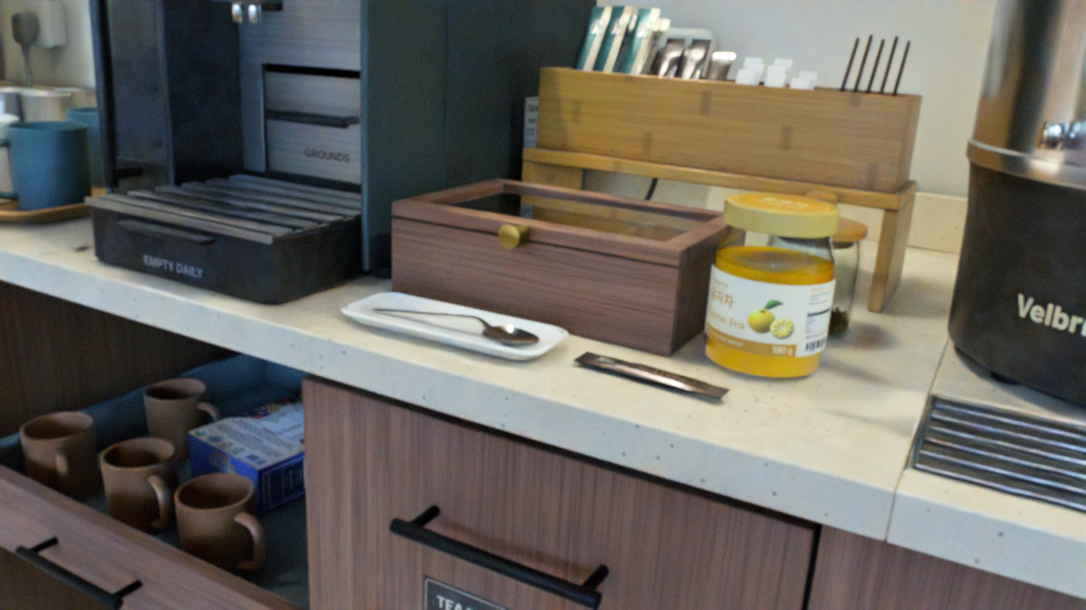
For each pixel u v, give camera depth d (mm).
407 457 621
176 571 795
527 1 850
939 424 513
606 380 550
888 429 501
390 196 725
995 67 560
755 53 1020
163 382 1144
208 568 788
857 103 701
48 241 798
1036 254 532
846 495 446
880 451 473
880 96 691
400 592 657
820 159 725
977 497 429
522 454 571
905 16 934
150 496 936
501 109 846
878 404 536
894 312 726
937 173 956
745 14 1014
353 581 680
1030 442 503
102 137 788
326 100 806
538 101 838
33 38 1593
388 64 691
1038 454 485
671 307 586
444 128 774
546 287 629
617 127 805
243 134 866
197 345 1268
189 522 858
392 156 718
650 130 790
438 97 757
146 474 926
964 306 601
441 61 751
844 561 481
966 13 905
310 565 700
